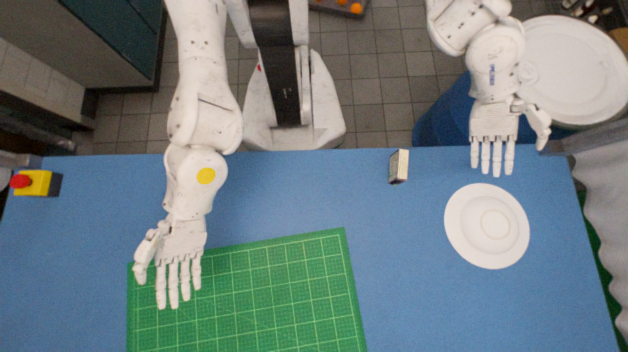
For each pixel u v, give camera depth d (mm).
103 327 607
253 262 635
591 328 593
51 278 634
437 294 615
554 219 653
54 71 1370
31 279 634
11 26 1072
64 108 1405
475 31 389
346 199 672
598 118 794
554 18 869
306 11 582
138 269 360
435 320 601
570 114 779
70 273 637
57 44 1185
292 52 726
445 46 411
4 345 600
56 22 1061
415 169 689
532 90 809
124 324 608
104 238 656
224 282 625
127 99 1644
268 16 617
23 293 627
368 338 594
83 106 1535
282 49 715
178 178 348
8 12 1004
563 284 616
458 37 400
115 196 682
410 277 624
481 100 450
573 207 660
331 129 1173
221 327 601
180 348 592
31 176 642
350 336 593
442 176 683
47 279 634
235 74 1677
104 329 606
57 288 629
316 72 1245
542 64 825
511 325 597
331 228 655
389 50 1706
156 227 661
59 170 701
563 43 843
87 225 664
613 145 599
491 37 367
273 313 607
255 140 1167
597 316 599
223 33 462
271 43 682
